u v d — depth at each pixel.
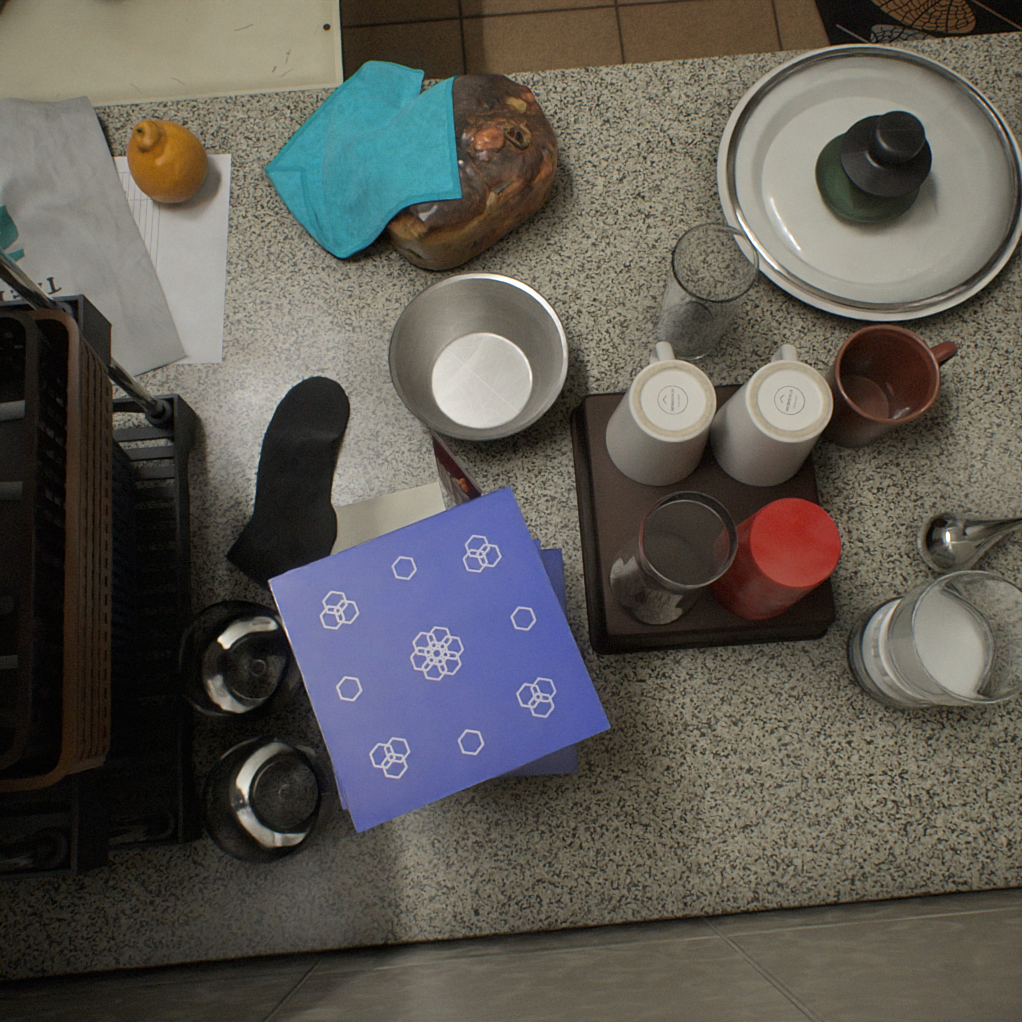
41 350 0.560
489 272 0.854
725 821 0.810
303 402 0.893
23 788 0.516
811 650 0.841
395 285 0.921
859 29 1.893
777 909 0.807
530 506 0.872
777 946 0.672
